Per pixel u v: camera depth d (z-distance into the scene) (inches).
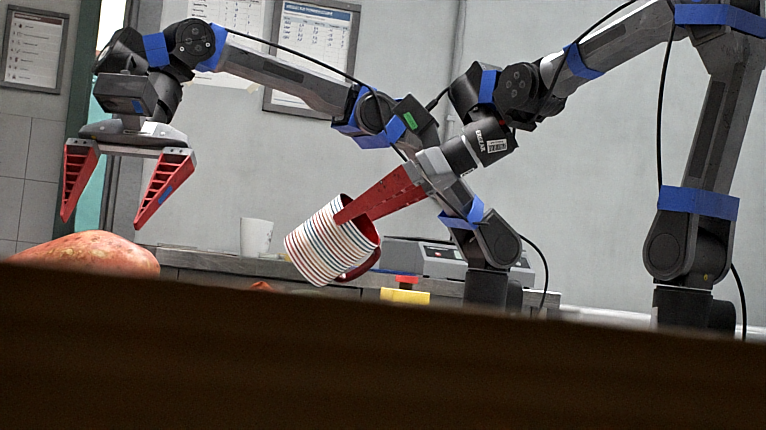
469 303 79.32
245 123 147.12
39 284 6.60
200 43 70.41
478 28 155.39
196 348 6.83
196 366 6.83
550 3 158.13
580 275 159.23
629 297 161.18
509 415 7.35
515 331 7.36
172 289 6.79
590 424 7.50
